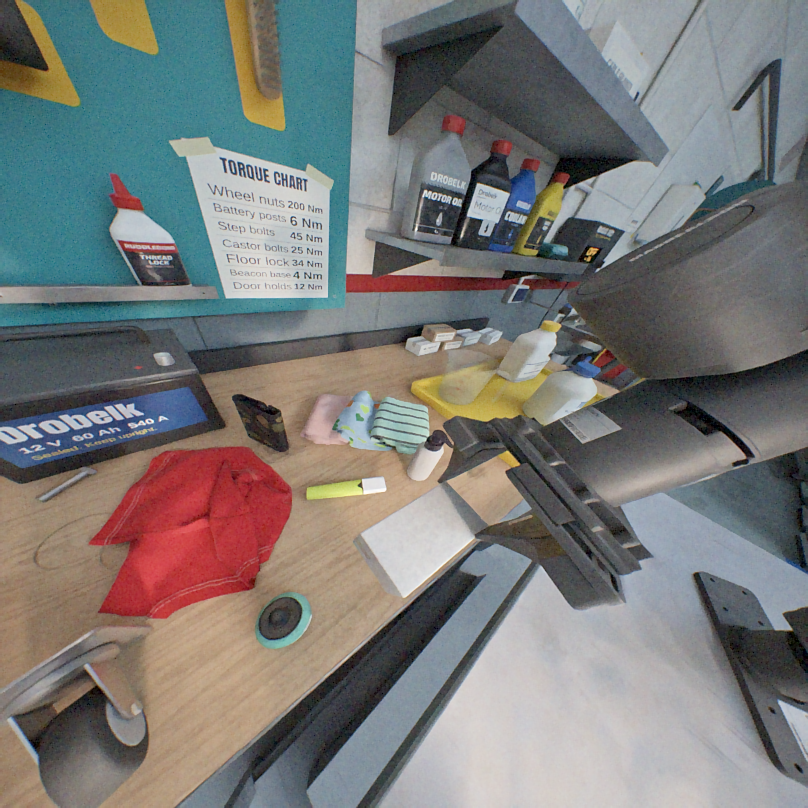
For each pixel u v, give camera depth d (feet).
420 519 0.619
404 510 0.626
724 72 3.043
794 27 3.175
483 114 1.897
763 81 3.631
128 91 1.024
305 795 1.810
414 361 2.799
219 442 1.540
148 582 0.960
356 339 2.686
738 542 1.459
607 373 8.352
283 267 1.788
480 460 0.624
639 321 0.296
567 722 0.804
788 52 3.474
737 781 0.764
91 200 1.156
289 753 1.934
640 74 1.745
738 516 5.178
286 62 1.187
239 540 1.098
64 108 0.977
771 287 0.241
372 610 1.017
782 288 0.242
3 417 0.974
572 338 5.647
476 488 1.573
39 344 1.218
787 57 3.544
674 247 0.285
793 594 1.263
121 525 1.099
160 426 1.369
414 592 1.089
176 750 0.705
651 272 0.264
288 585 1.038
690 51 2.547
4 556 0.969
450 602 2.866
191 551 1.070
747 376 0.327
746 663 0.964
